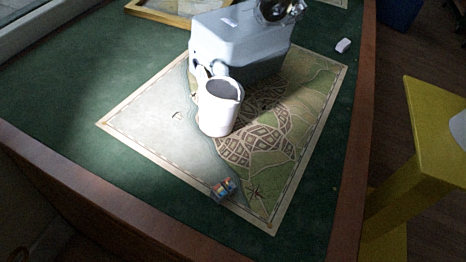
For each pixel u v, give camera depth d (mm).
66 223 863
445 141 526
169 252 361
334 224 386
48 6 646
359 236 374
